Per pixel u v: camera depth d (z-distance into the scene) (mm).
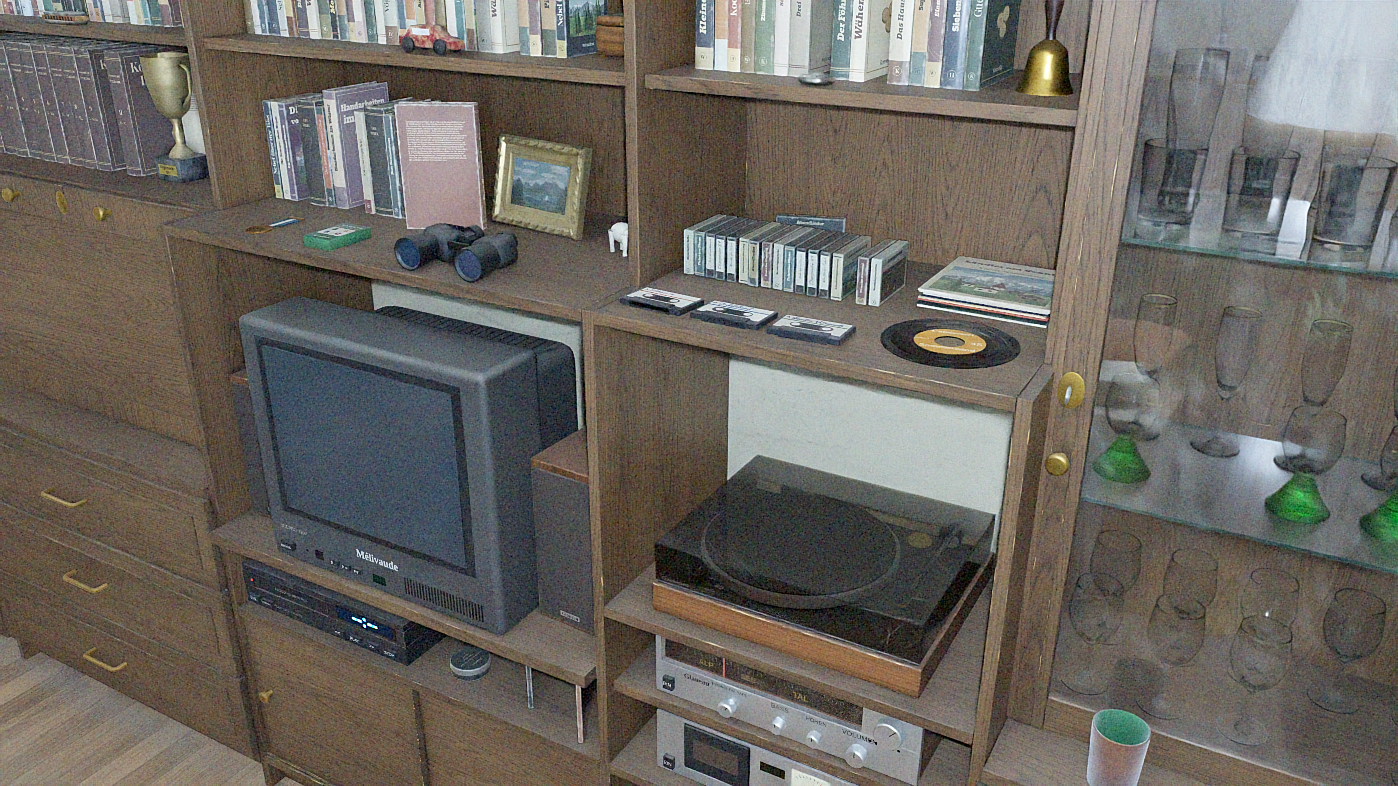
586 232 1901
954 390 1301
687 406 1833
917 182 1708
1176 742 1426
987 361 1361
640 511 1765
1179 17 1454
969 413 1810
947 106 1332
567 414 1954
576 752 1876
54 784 2449
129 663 2519
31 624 2704
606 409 1613
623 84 1544
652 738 1902
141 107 2254
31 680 2777
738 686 1684
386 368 1749
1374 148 1397
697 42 1558
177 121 2221
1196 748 1415
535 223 1892
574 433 1869
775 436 2016
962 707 1506
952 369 1343
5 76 2390
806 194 1807
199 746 2561
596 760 1857
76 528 2433
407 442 1782
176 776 2473
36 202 2288
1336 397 1518
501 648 1832
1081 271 1280
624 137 1943
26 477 2458
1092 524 1758
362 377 1782
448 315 2322
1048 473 1386
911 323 1485
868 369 1348
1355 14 1359
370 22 1841
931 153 1681
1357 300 1465
